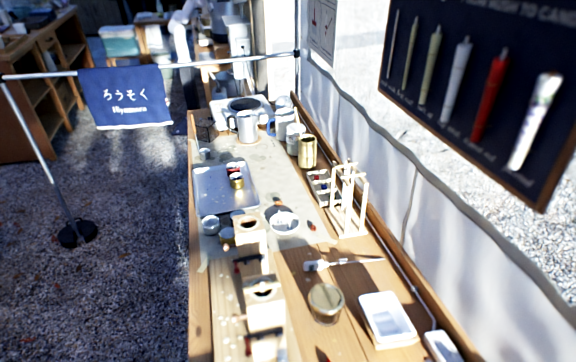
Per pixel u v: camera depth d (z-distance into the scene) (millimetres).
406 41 947
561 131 580
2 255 2300
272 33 6713
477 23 711
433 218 1012
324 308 846
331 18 1469
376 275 1002
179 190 2765
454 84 761
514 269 762
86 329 1837
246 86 3869
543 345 724
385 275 1001
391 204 1243
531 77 616
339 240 1117
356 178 1514
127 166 3091
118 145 3403
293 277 1007
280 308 723
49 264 2223
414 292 954
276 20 7571
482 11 697
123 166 3090
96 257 2230
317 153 1555
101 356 1720
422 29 877
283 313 733
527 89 626
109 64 4672
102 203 2683
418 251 1106
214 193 1347
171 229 2426
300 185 1366
